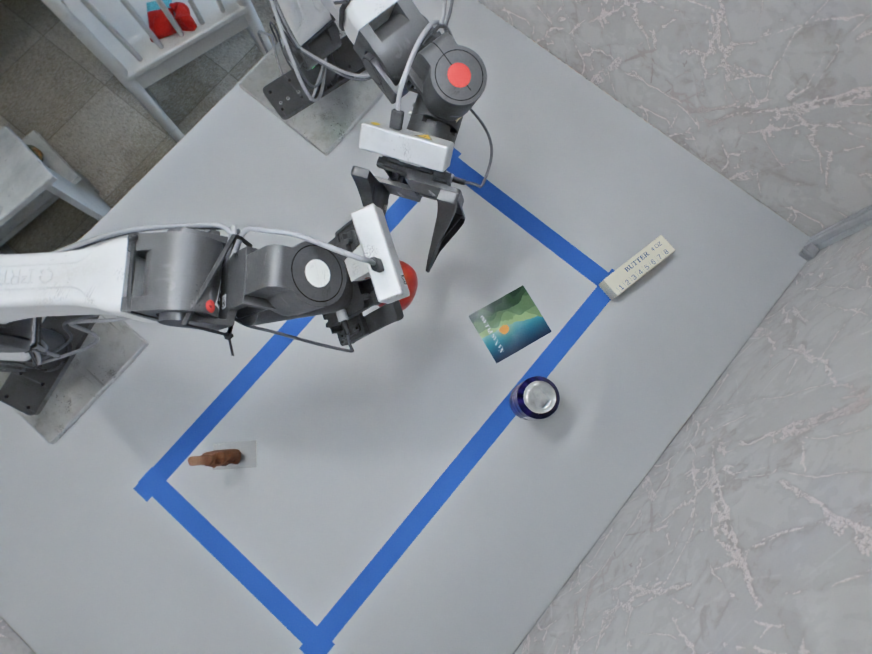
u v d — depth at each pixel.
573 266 0.923
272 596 0.833
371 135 0.541
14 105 1.941
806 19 0.651
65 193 1.437
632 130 0.968
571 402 0.881
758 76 0.753
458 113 0.572
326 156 0.967
